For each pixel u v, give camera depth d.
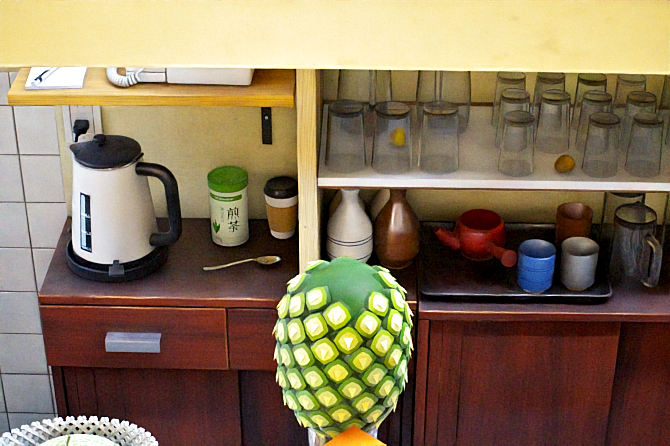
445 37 0.635
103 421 1.412
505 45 0.636
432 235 2.564
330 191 2.594
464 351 2.416
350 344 1.270
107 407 2.568
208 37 0.639
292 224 2.548
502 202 2.595
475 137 2.368
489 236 2.452
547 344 2.403
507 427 2.503
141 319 2.425
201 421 2.578
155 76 2.193
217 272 2.468
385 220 2.433
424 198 2.596
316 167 2.232
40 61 0.648
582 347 2.405
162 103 2.178
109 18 0.635
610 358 2.415
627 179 2.244
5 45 0.644
